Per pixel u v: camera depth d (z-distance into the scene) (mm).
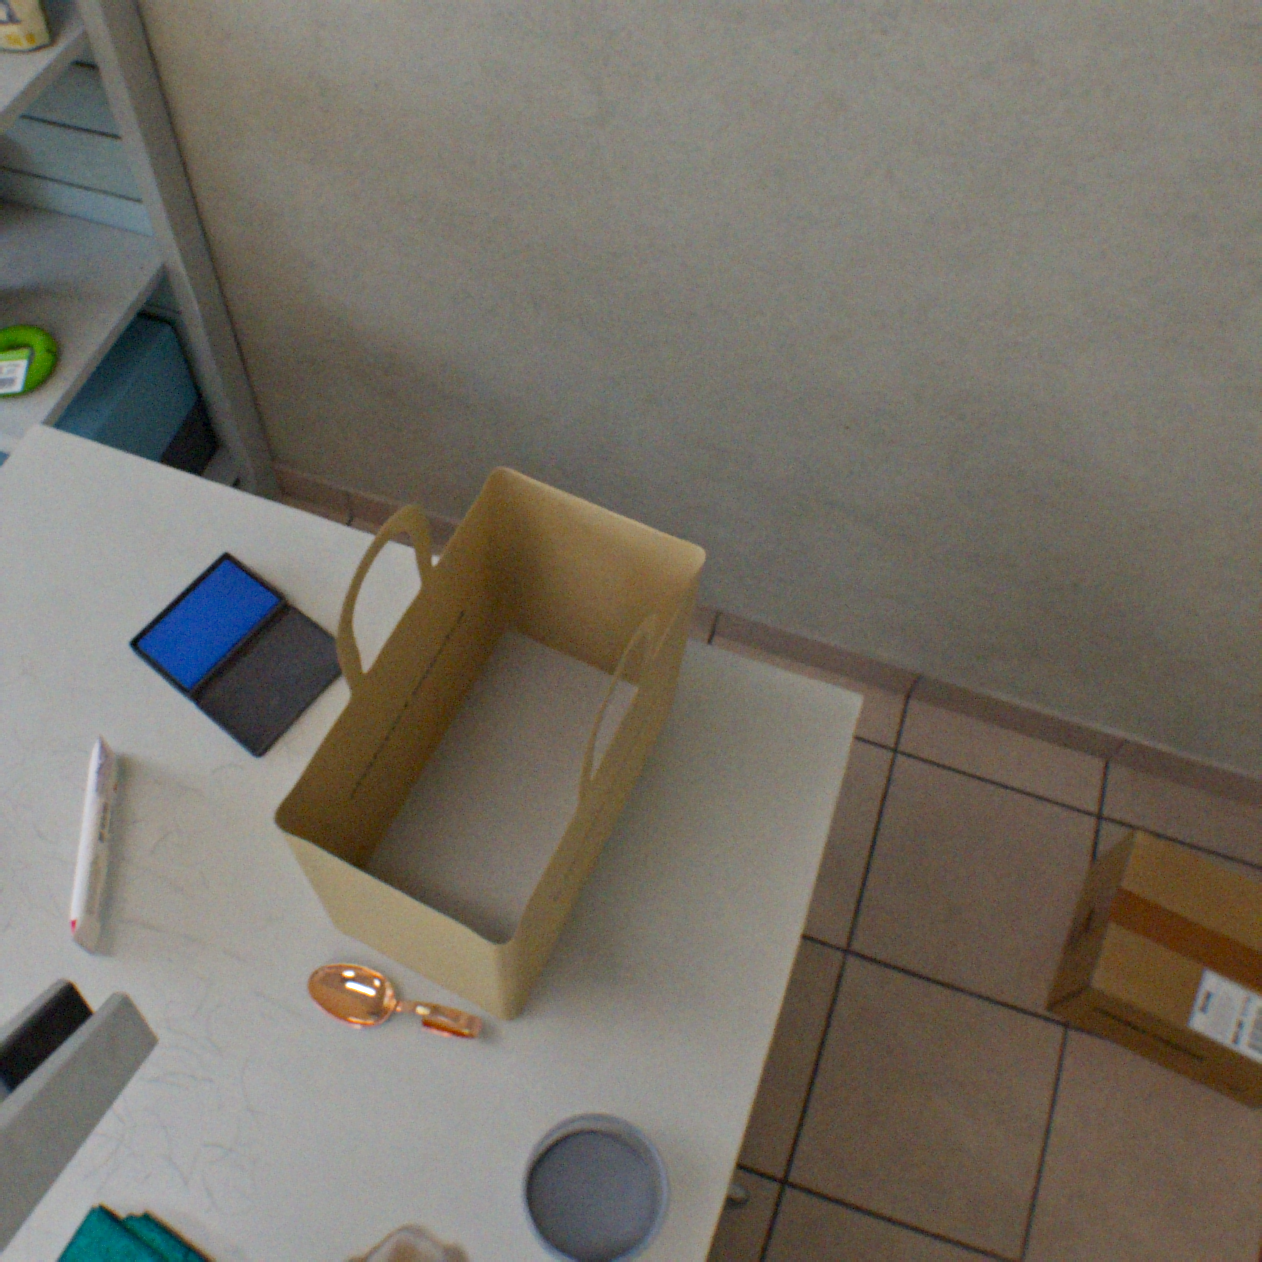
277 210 1393
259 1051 755
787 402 1315
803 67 977
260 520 994
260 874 824
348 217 1355
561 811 842
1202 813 1565
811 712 875
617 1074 739
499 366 1467
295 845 636
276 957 790
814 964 1487
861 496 1393
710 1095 729
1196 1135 1331
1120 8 823
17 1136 271
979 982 1460
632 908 800
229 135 1319
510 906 804
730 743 865
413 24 1099
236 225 1445
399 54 1135
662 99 1060
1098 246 994
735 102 1032
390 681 720
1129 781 1599
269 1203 702
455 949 651
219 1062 752
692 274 1219
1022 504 1292
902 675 1649
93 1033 296
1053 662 1500
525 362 1441
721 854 818
